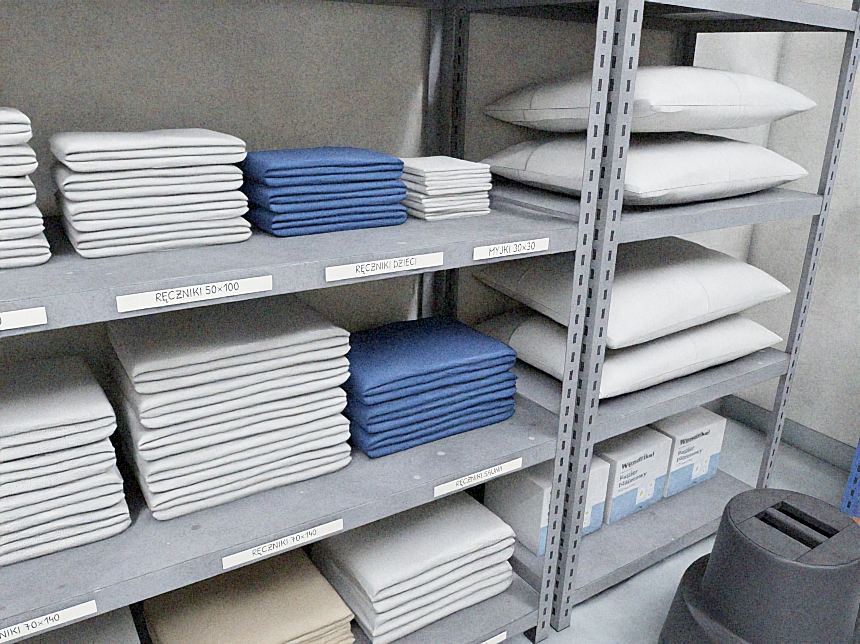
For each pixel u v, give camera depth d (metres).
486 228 1.221
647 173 1.354
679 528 1.831
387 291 1.696
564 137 1.583
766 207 1.569
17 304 0.798
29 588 0.950
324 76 1.452
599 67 1.172
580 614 1.667
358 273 1.032
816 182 2.246
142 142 0.955
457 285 1.785
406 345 1.413
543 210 1.428
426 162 1.319
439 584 1.454
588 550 1.739
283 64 1.398
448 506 1.597
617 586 1.763
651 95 1.280
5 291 0.823
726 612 1.353
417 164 1.280
